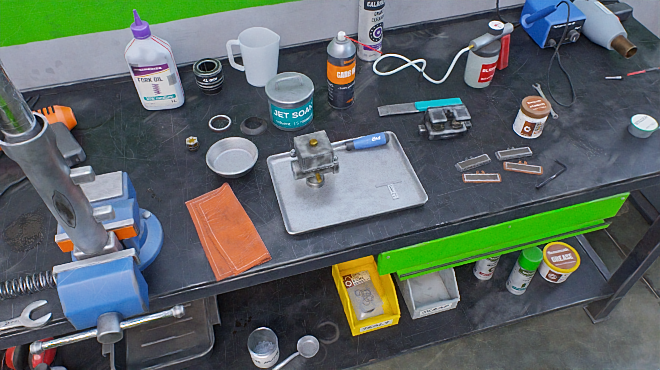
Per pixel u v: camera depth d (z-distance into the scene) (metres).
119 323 0.853
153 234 1.030
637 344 1.845
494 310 1.709
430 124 1.216
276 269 1.017
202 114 1.281
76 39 1.277
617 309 1.930
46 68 1.311
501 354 1.822
